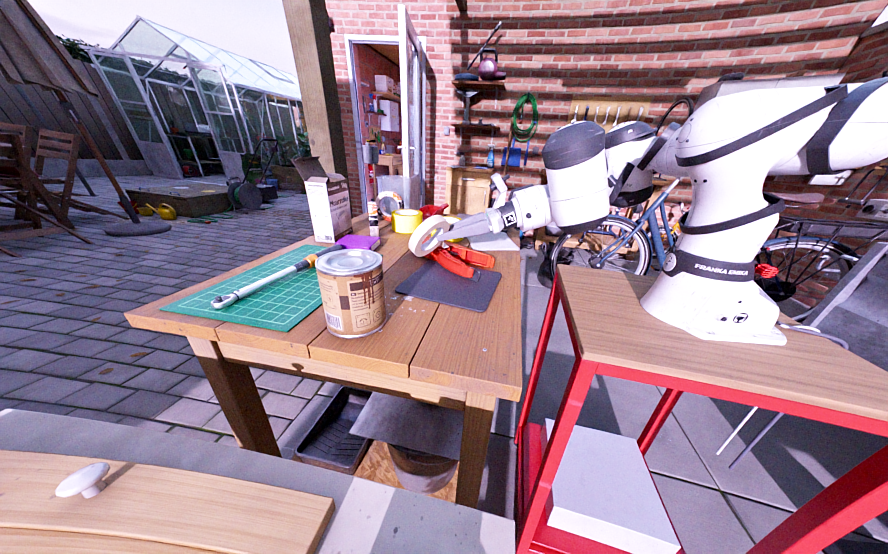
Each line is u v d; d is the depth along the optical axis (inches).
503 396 15.30
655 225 74.60
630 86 117.50
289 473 12.87
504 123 131.88
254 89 207.34
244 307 19.60
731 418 54.80
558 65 118.88
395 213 37.48
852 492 19.07
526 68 121.30
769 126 15.90
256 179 203.85
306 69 40.35
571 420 21.18
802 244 71.01
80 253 100.67
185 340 64.27
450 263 26.52
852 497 19.06
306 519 10.80
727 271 19.48
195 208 145.31
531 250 134.50
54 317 69.75
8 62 94.21
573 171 17.69
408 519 11.59
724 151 16.85
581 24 112.22
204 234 125.86
